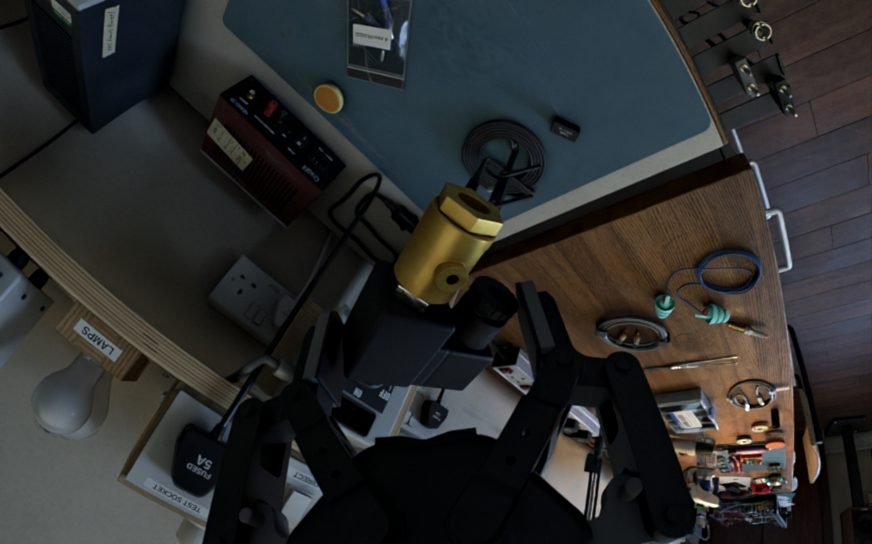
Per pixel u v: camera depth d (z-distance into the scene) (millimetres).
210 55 420
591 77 299
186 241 496
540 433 88
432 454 95
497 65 325
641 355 595
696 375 579
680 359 562
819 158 737
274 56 394
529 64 312
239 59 413
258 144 430
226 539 79
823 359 1257
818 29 523
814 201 831
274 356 313
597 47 275
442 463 93
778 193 882
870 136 608
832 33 510
